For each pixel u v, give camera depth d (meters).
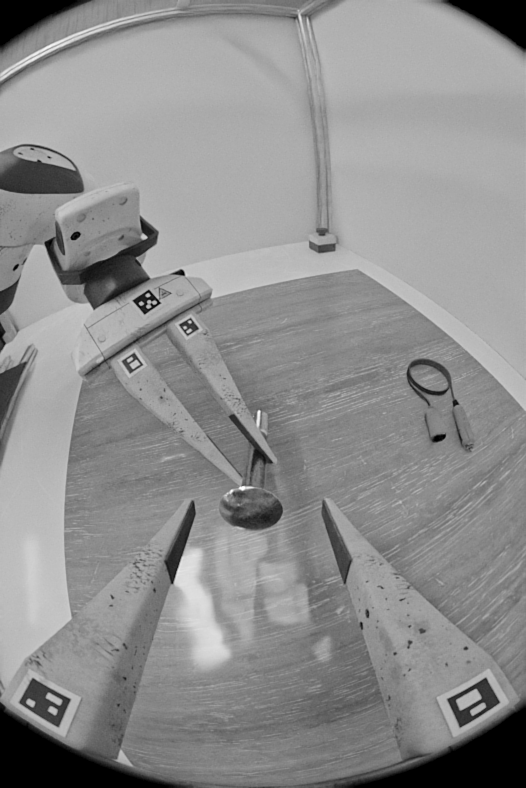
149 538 0.266
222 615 0.200
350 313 0.553
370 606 0.061
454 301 0.508
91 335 0.179
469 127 0.231
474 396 0.358
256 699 0.121
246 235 0.873
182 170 0.653
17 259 0.156
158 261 0.837
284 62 0.426
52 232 0.168
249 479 0.188
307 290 0.642
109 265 0.186
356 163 0.605
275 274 0.731
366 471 0.306
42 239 0.168
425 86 0.235
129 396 0.441
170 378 0.463
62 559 0.234
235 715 0.103
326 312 0.562
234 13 0.217
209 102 0.506
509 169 0.217
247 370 0.457
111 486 0.318
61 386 0.486
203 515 0.287
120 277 0.187
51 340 0.647
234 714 0.104
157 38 0.254
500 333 0.404
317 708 0.105
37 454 0.360
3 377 0.489
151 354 0.520
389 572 0.073
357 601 0.071
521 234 0.270
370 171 0.573
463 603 0.158
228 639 0.179
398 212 0.561
